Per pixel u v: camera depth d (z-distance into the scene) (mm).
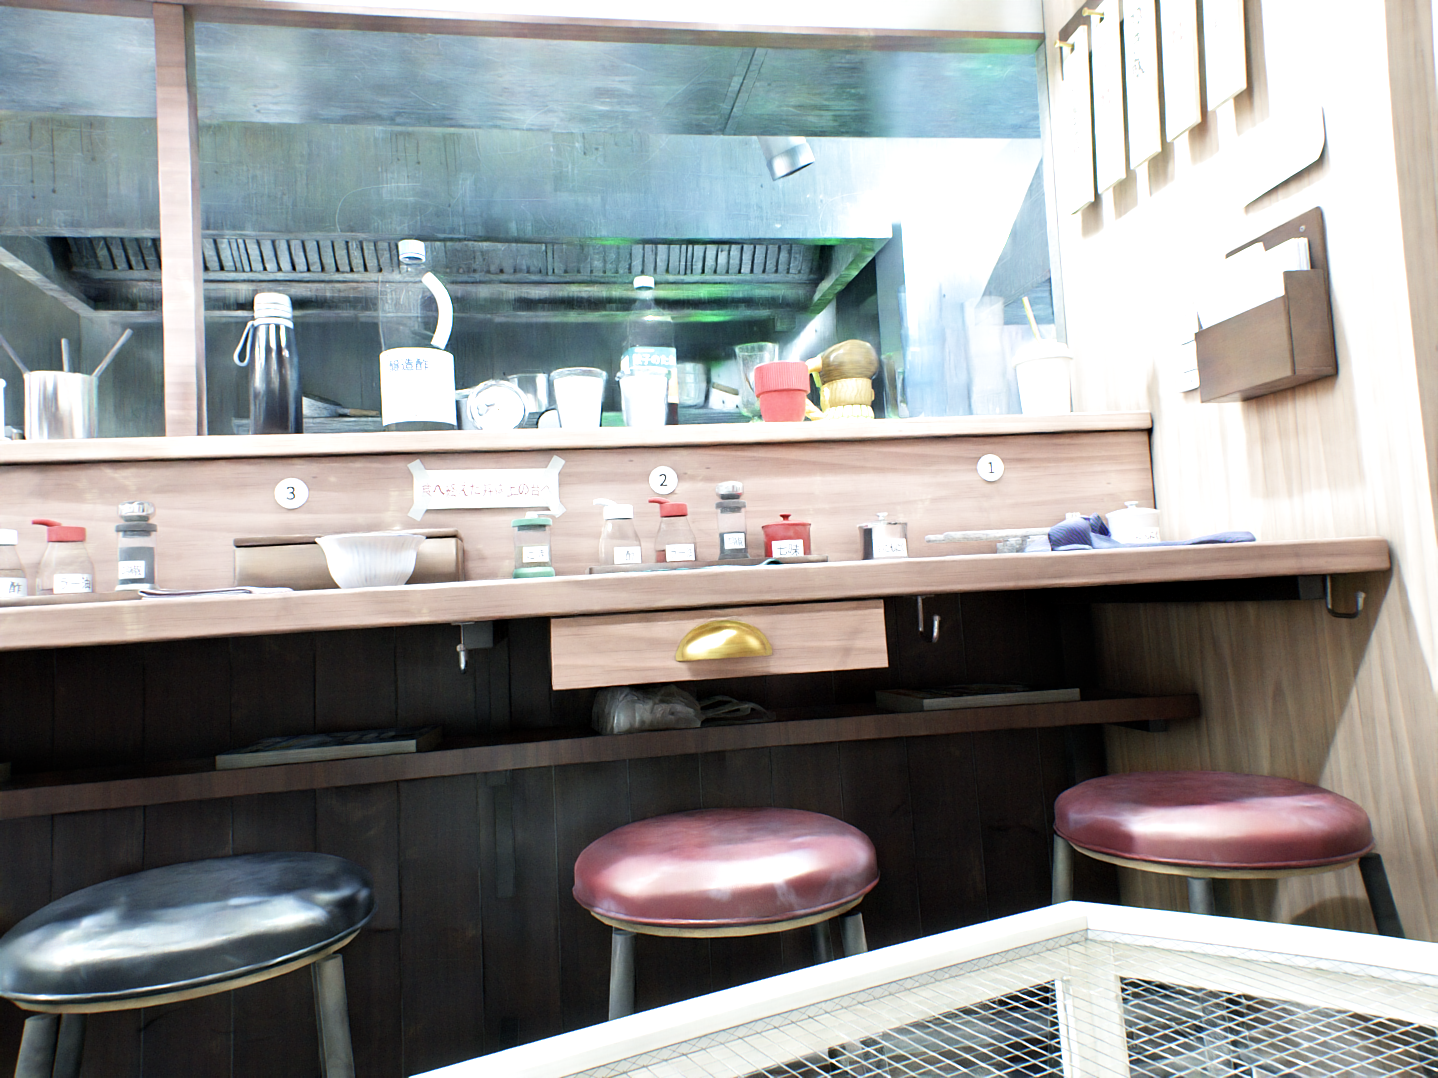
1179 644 1614
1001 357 3547
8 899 1536
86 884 1554
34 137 2917
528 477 1488
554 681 1054
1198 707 1565
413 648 1658
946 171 3575
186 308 1646
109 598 1257
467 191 3101
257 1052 1571
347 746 1390
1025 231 2079
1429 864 1198
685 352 4044
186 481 1414
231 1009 1571
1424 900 1208
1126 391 1721
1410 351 1175
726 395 4056
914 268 3524
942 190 3566
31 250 3318
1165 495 1630
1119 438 1651
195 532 1410
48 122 2926
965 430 1593
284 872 1026
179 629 991
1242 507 1461
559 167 3155
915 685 1792
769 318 4114
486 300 3916
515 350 3933
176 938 870
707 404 3848
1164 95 1600
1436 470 1162
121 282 3648
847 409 1712
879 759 1769
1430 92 1204
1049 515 1619
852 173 3313
